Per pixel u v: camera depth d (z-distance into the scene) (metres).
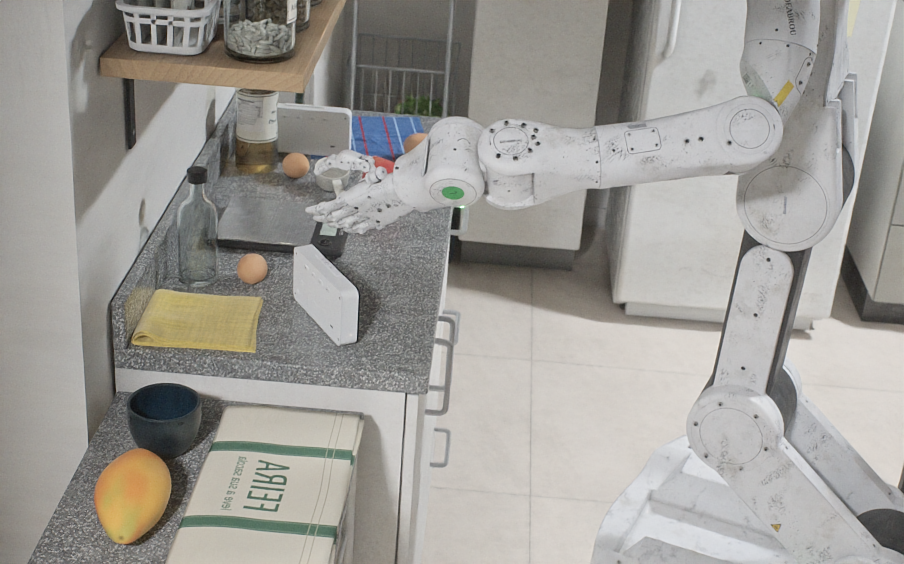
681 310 3.927
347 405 1.862
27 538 1.841
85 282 1.696
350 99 3.977
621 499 2.605
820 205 2.075
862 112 3.593
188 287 2.007
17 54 1.545
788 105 1.760
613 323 3.916
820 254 3.775
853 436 3.473
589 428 3.416
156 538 1.556
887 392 3.681
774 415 2.261
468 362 3.662
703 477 2.592
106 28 1.694
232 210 2.210
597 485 3.201
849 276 4.208
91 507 1.597
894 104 3.889
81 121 1.623
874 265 3.951
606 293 4.081
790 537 2.314
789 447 2.279
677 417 3.492
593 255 4.307
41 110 1.573
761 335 2.233
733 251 3.783
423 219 2.279
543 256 4.177
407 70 3.952
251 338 1.881
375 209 1.856
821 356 3.832
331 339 1.902
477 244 4.170
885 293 3.921
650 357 3.757
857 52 3.523
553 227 4.059
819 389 3.669
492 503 3.109
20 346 1.711
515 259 4.186
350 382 1.842
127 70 1.668
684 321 3.959
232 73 1.664
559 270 4.195
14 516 1.826
